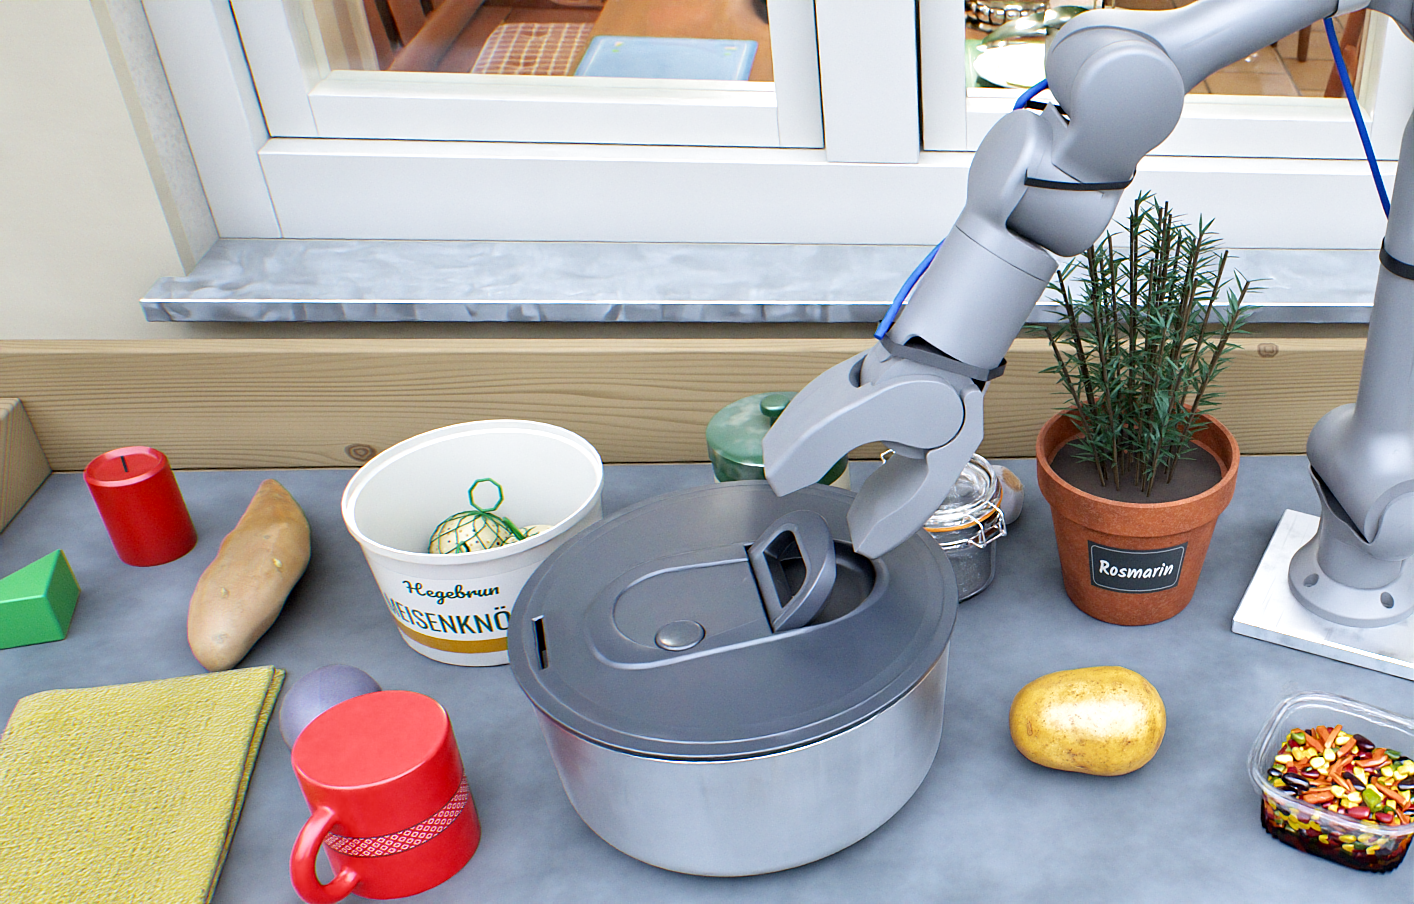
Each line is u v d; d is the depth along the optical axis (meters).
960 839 0.948
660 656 0.858
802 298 1.275
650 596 0.900
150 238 1.195
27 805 0.895
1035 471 1.288
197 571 1.092
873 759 0.882
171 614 1.053
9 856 0.865
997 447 1.292
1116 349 1.036
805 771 0.848
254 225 1.271
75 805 0.899
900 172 1.330
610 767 0.834
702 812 0.847
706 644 0.868
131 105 1.141
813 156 1.324
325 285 1.225
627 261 1.302
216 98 1.206
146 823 0.892
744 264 1.316
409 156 1.257
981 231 0.856
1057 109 0.877
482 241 1.310
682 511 0.978
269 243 1.274
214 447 1.180
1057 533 1.109
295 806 0.924
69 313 1.220
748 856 0.878
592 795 0.866
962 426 0.879
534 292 1.245
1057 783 0.994
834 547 0.963
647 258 1.310
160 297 1.188
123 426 1.158
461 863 0.893
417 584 0.984
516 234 1.310
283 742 0.965
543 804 0.942
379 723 0.860
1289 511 1.245
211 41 1.181
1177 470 1.118
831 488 1.021
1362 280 1.394
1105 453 1.070
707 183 1.309
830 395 0.880
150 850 0.877
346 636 1.050
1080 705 0.965
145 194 1.174
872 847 0.936
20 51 1.100
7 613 0.997
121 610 1.052
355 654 1.036
